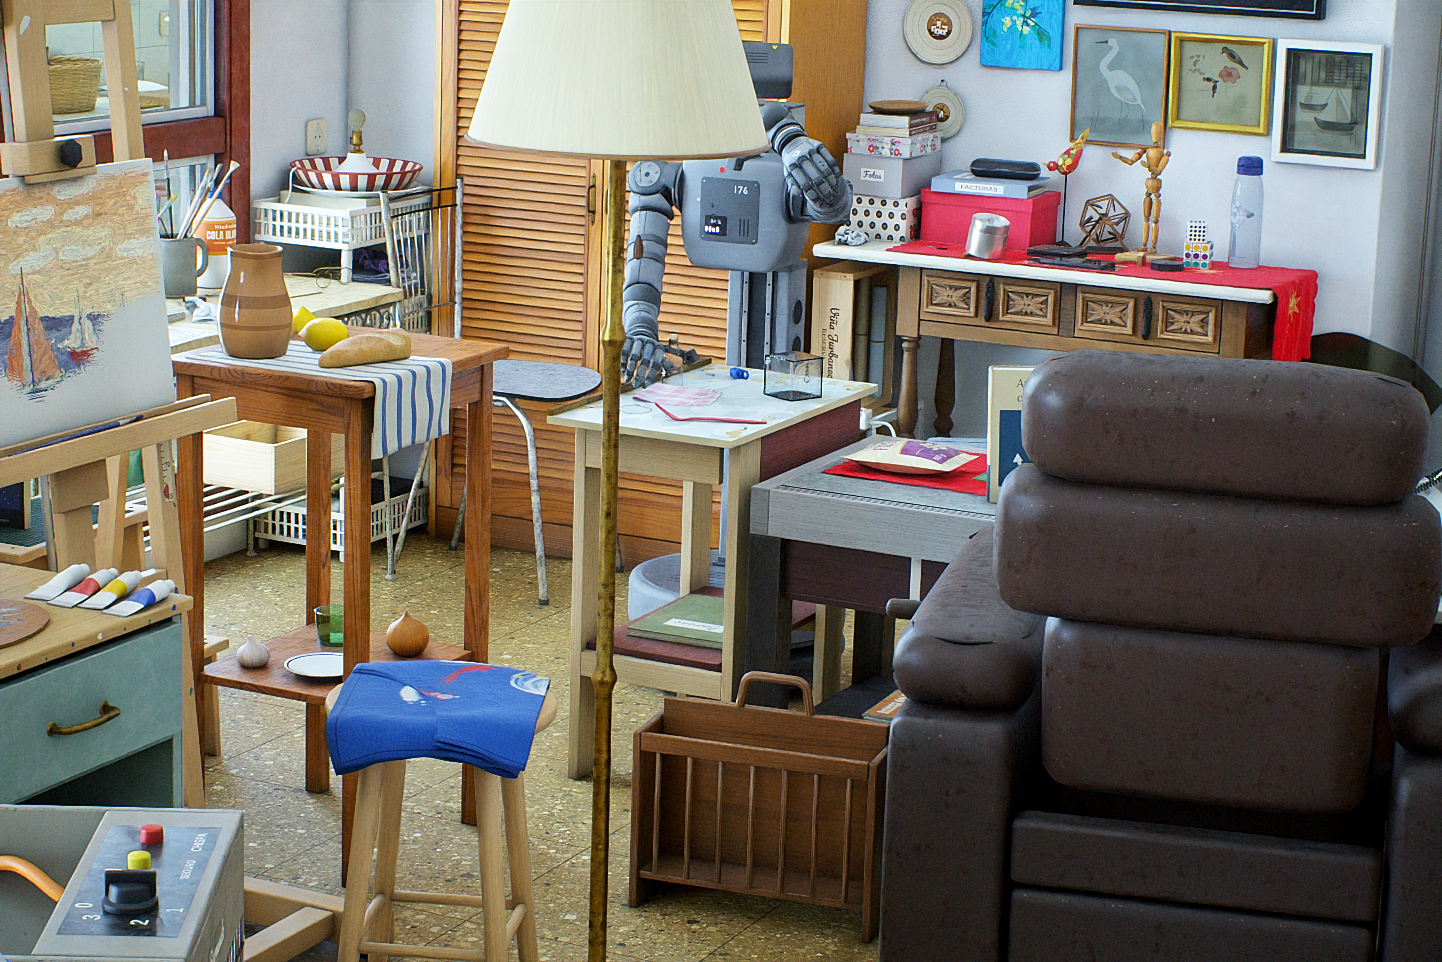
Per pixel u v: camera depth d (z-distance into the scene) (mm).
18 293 4285
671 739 4845
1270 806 4144
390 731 3997
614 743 5781
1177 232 6797
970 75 6950
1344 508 3944
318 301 6589
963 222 6814
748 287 6113
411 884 5002
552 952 4730
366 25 7242
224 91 6850
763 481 5388
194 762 4748
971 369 7082
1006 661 4240
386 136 7274
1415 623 3972
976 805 4215
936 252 6705
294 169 6970
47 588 3818
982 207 6782
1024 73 6890
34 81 4334
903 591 5208
